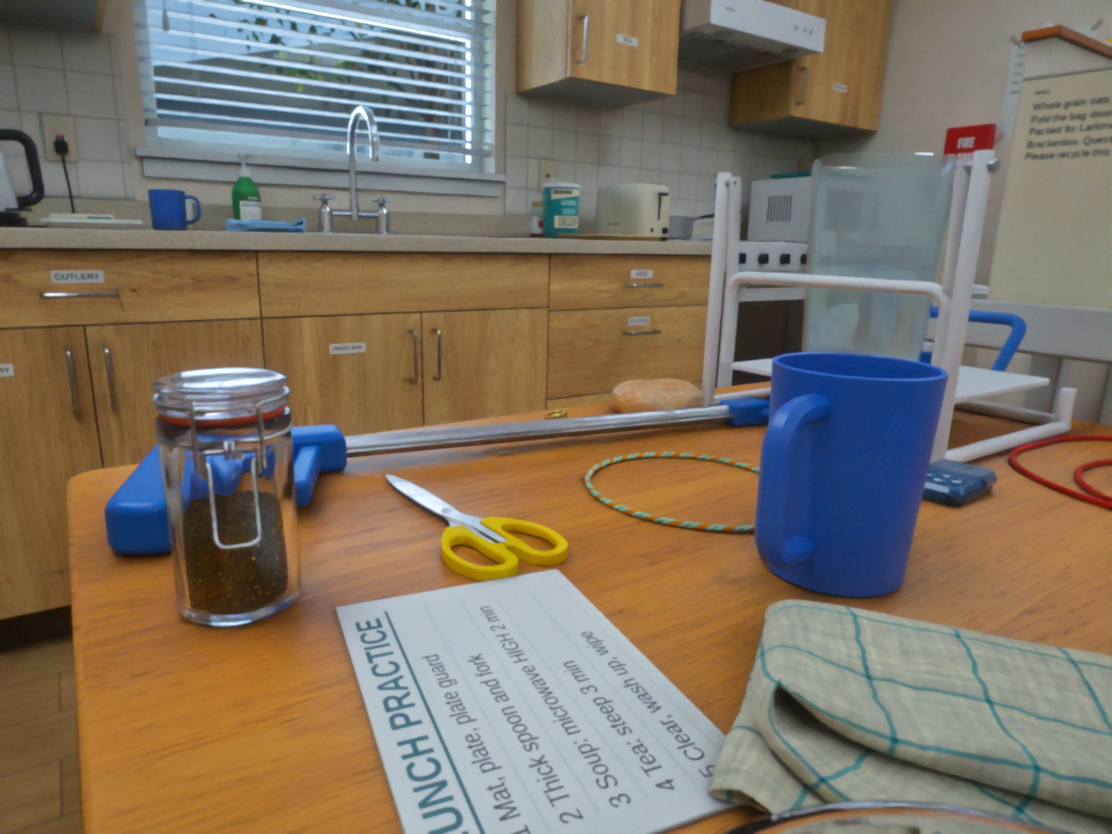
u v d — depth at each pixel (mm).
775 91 2882
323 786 203
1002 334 766
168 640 274
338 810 195
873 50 3032
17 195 1823
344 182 2256
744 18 2430
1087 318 699
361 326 1786
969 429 626
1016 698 223
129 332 1510
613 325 2229
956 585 333
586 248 2084
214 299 1587
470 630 283
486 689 246
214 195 2073
